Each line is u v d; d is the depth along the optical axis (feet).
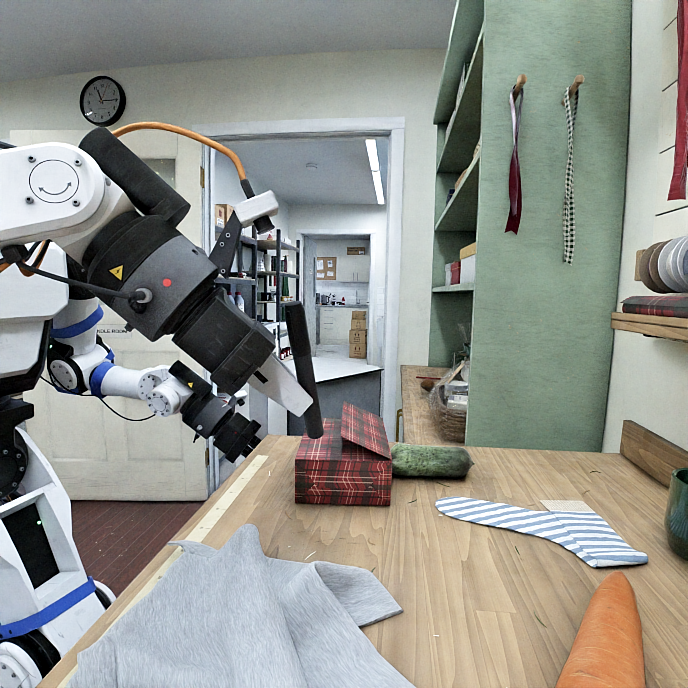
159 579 1.400
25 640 2.023
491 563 1.535
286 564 1.487
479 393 3.059
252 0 5.468
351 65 6.730
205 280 1.121
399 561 1.546
